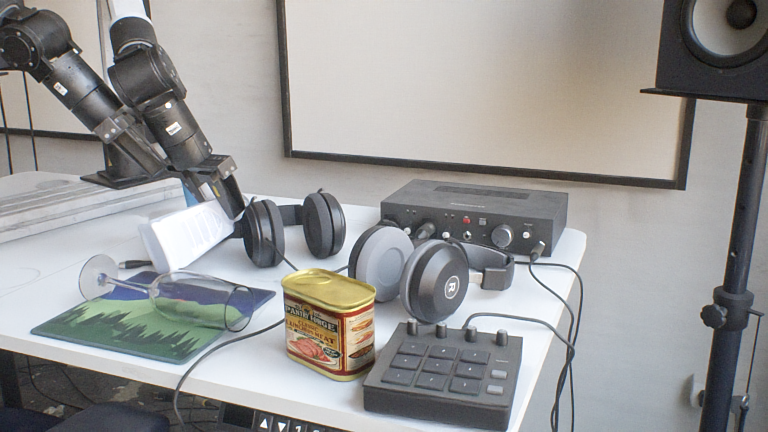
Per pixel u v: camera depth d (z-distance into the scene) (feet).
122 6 3.064
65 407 6.839
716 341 3.799
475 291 2.868
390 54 5.341
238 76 6.179
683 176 4.769
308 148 5.864
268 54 6.004
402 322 2.372
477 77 5.140
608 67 4.781
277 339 2.478
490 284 2.710
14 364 5.696
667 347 5.417
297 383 2.193
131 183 4.013
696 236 5.101
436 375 2.017
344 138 5.701
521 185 5.488
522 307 2.716
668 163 4.822
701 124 4.875
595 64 4.807
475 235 3.306
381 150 5.613
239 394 2.175
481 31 5.035
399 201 3.449
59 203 3.699
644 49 4.664
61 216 3.738
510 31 4.959
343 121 5.655
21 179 4.754
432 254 2.477
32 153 7.405
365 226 3.702
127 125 2.880
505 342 2.199
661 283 5.294
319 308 2.162
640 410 5.648
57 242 3.500
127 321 2.605
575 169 5.073
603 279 5.455
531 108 5.056
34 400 6.964
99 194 3.870
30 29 2.737
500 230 3.184
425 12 5.148
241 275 3.058
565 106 4.961
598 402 5.767
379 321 2.609
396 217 3.429
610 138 4.906
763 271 4.996
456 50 5.142
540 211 3.266
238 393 2.175
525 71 4.998
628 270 5.360
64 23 2.896
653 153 4.831
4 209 3.604
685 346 5.361
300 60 5.650
